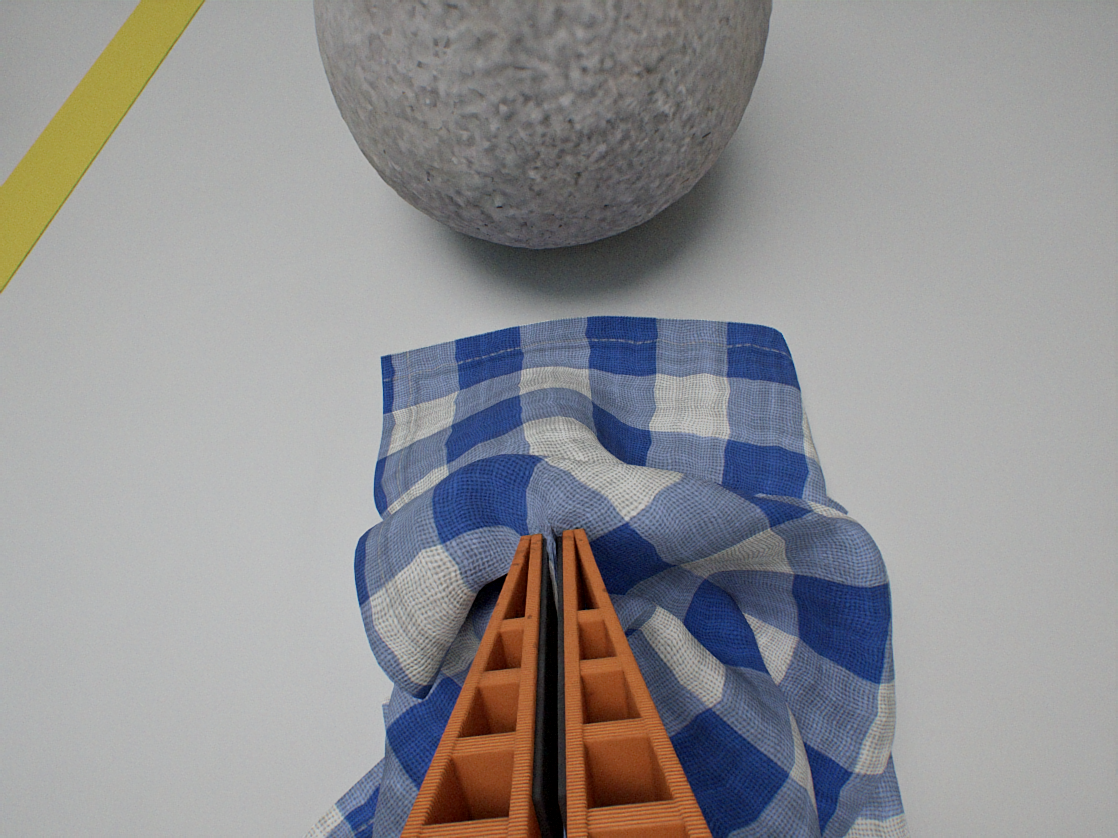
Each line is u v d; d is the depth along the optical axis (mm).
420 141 140
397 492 148
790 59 227
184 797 150
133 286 213
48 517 182
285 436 186
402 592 109
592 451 125
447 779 63
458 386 182
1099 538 155
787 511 112
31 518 182
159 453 187
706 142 150
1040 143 203
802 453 158
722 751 118
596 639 83
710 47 131
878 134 210
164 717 158
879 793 136
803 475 156
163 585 171
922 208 197
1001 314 181
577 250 203
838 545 116
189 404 193
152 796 151
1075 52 217
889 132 210
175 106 247
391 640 110
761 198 204
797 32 232
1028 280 184
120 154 239
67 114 250
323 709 155
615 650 76
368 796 139
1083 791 135
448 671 136
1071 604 149
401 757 132
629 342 186
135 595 171
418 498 116
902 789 138
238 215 221
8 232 228
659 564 118
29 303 214
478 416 156
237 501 179
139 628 167
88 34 270
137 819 149
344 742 152
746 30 138
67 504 183
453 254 206
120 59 261
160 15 270
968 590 153
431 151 141
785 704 128
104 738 157
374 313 200
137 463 186
